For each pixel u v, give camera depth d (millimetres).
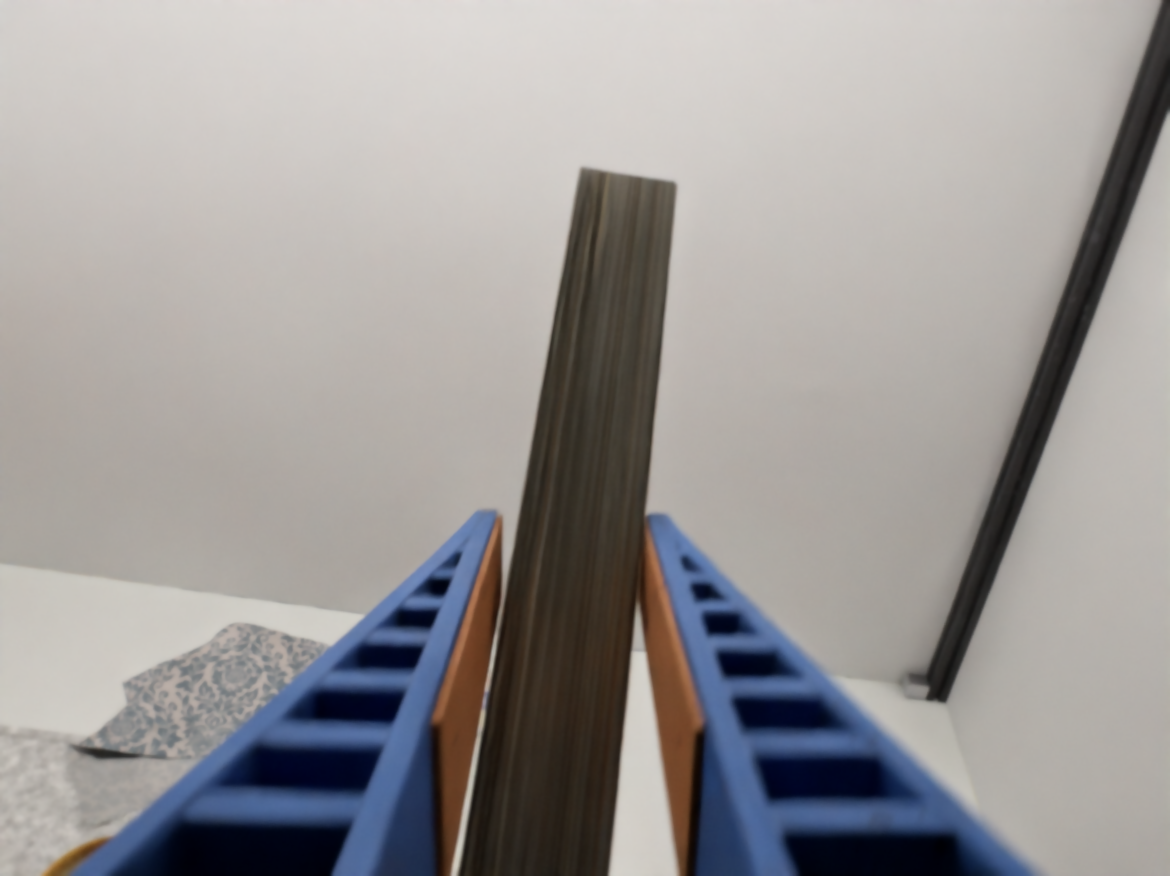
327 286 714
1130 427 562
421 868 82
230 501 841
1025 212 615
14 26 639
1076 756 580
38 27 637
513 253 680
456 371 738
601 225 182
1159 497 521
